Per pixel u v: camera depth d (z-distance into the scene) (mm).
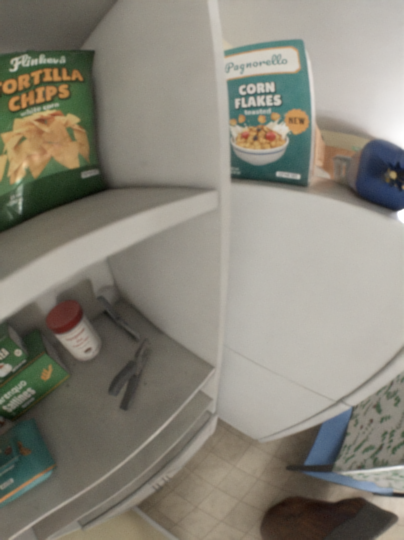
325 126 1743
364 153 184
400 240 144
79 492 123
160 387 335
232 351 544
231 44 429
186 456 696
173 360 390
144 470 323
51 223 129
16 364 234
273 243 290
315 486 548
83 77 136
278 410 556
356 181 225
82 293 453
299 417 489
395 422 233
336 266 231
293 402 468
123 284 488
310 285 277
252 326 425
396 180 147
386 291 183
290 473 722
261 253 315
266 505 529
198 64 96
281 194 239
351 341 258
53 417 246
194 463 915
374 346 224
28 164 142
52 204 203
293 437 979
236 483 743
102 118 208
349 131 1568
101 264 476
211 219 187
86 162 211
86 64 129
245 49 163
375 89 376
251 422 818
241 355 525
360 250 195
